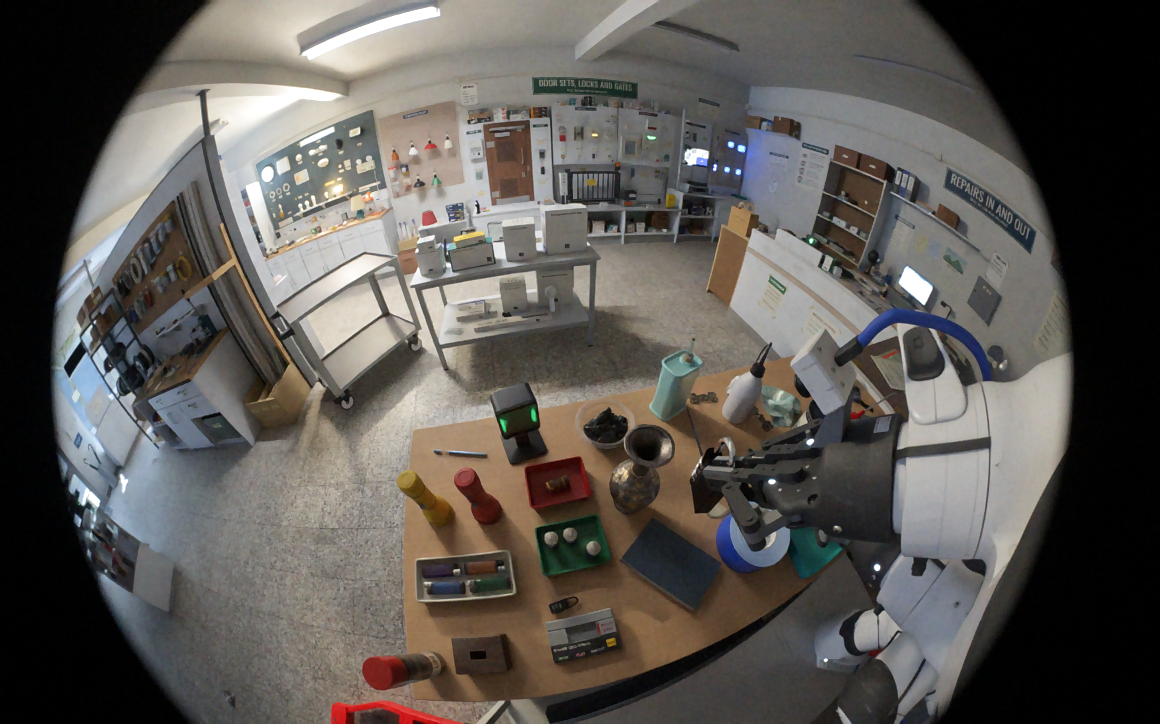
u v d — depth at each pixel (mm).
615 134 3249
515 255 1781
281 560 1024
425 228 3389
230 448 1528
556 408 781
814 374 116
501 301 2447
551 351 2319
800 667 330
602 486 617
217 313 1305
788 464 156
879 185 1665
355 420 1833
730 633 360
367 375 2177
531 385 2059
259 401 1558
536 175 3482
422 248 1610
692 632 377
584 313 2271
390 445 1693
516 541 532
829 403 112
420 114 2633
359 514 1336
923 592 68
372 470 1553
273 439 1655
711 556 482
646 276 3270
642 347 2330
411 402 1960
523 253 1780
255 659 494
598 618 404
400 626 933
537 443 691
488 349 2360
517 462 662
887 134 1207
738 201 3847
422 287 1708
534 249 1772
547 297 2302
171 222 651
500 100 2780
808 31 700
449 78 2402
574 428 733
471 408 1917
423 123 2731
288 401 1727
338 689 594
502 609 431
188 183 604
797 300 1795
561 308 2332
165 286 869
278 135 1995
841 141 1895
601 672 341
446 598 434
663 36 1783
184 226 739
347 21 741
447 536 533
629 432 452
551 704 617
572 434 720
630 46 2247
